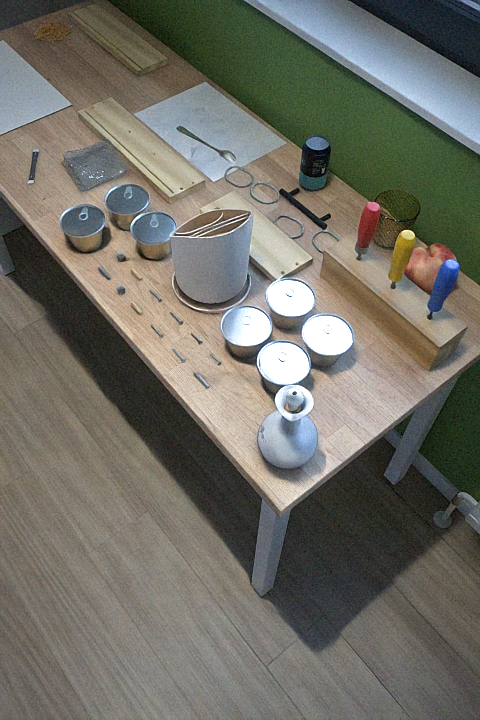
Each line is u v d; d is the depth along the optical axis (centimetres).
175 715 144.8
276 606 158.6
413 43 124.8
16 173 138.0
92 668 149.8
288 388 90.9
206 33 154.2
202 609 157.7
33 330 203.9
